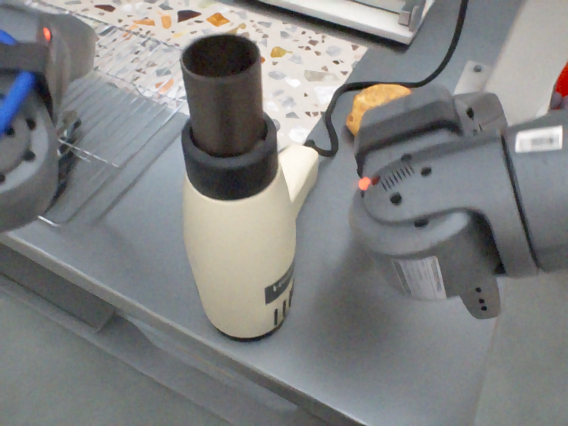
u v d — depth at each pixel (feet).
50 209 1.432
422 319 1.231
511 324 4.333
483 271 0.601
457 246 0.557
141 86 1.702
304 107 1.718
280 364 1.156
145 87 1.697
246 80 0.601
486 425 3.803
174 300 1.256
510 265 0.539
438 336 1.204
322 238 1.380
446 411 1.093
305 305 1.252
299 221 1.416
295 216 1.263
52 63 0.644
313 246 1.363
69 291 3.436
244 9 2.117
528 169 0.503
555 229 0.496
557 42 1.398
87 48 0.937
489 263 0.601
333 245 1.366
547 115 0.544
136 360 3.148
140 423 3.785
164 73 1.829
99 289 1.306
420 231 0.557
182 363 3.140
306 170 1.281
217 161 0.692
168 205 1.446
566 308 4.434
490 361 4.122
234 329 1.103
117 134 1.629
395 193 0.581
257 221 0.791
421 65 1.885
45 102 0.658
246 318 1.043
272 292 0.982
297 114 1.695
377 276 1.307
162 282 1.288
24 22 0.645
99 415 3.816
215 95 0.604
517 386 3.993
